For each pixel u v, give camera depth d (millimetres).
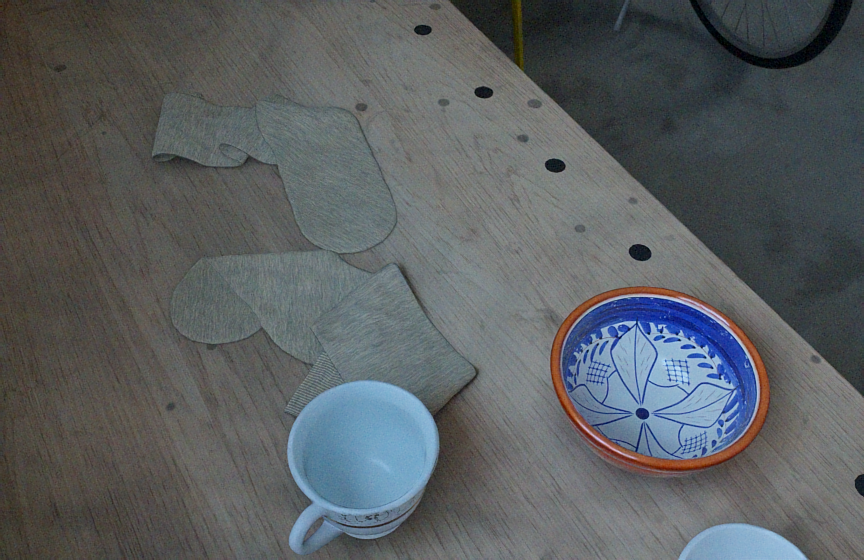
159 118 775
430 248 695
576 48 2413
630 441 574
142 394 598
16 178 735
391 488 542
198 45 866
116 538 530
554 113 811
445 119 801
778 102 2278
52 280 663
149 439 576
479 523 543
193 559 523
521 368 621
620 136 2171
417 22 903
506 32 2455
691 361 597
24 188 727
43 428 579
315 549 491
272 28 889
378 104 813
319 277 667
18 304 647
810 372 626
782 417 600
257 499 550
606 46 2423
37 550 524
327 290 660
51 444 571
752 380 550
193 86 823
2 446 569
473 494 556
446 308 655
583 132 794
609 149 2137
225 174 745
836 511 555
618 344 606
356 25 896
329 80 835
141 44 865
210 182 738
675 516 550
